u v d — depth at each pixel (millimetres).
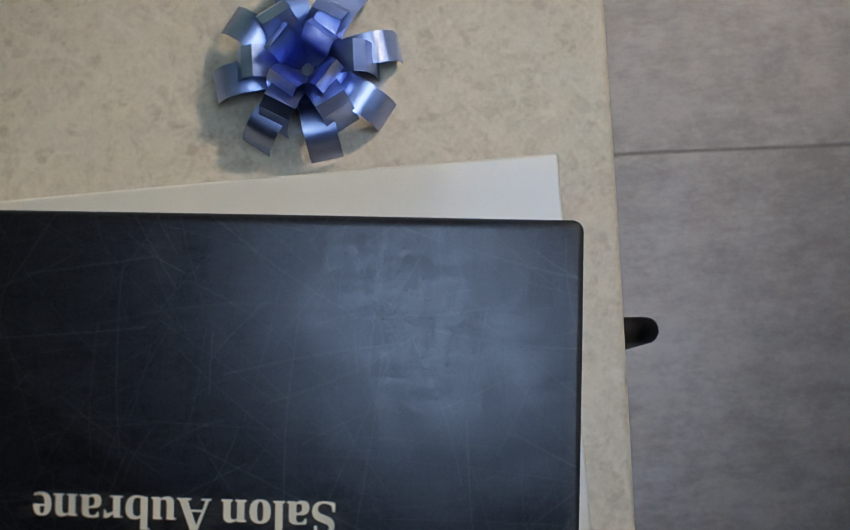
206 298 407
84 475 403
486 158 523
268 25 506
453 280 407
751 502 1403
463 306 406
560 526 401
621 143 1432
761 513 1402
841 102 1435
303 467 403
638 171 1430
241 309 407
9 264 408
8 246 408
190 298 407
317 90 506
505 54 526
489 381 405
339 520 402
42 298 407
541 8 527
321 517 401
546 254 407
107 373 405
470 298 407
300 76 510
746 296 1420
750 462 1406
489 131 524
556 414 404
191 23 528
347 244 408
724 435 1409
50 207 504
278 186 504
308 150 513
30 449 404
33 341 406
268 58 507
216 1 528
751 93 1436
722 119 1434
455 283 407
